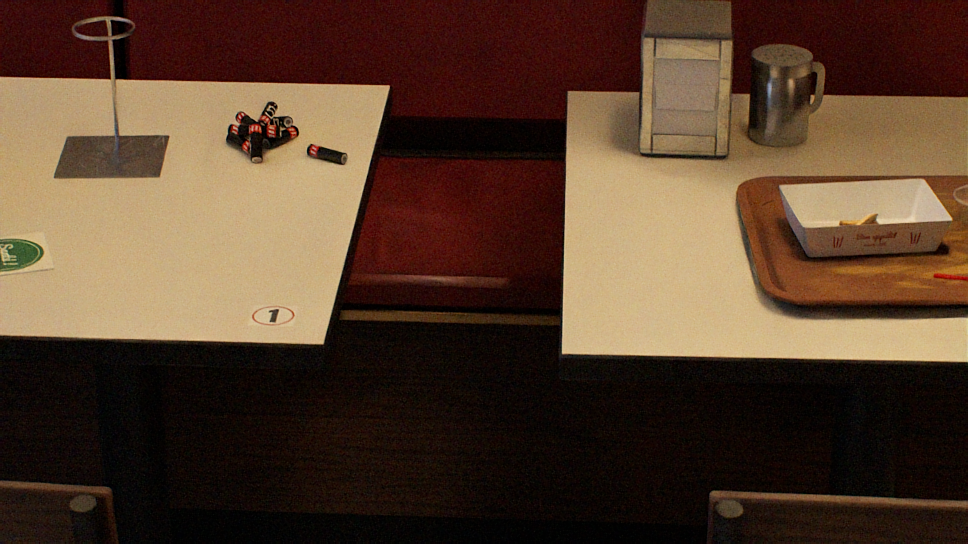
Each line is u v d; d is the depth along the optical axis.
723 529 1.855
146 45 3.362
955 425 3.156
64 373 3.207
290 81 3.367
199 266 2.455
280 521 3.331
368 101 2.876
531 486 3.236
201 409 3.217
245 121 2.787
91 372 3.203
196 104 2.868
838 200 2.544
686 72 2.669
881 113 2.839
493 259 3.129
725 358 2.272
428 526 3.319
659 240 2.512
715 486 3.218
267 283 2.419
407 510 3.264
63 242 2.509
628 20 3.307
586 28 3.315
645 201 2.605
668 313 2.356
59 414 3.234
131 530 2.765
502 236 3.195
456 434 3.209
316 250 2.490
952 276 2.420
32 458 3.266
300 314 2.355
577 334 2.315
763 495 1.881
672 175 2.670
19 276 2.434
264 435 3.228
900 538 1.885
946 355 2.274
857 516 1.877
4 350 2.318
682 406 3.169
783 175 2.670
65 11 3.353
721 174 2.672
